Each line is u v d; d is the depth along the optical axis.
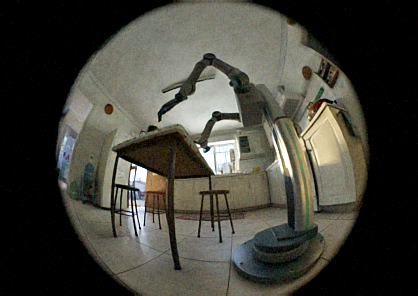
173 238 0.349
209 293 0.125
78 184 0.579
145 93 1.833
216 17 0.522
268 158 2.956
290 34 0.428
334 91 0.397
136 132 2.685
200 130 3.490
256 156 2.939
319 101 0.533
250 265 0.258
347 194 0.215
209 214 2.218
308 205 0.298
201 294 0.118
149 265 0.242
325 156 0.528
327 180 0.492
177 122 3.004
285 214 1.066
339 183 0.333
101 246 0.153
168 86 1.827
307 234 0.232
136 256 0.274
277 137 0.539
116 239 0.343
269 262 0.232
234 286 0.158
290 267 0.139
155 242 0.550
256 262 0.269
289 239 0.269
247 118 0.698
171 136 0.555
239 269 0.251
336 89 0.346
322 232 0.250
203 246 0.593
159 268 0.246
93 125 1.113
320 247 0.129
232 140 3.436
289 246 0.225
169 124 3.040
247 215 1.653
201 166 1.023
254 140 2.910
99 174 1.145
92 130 1.102
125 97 1.717
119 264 0.127
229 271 0.274
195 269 0.297
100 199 0.934
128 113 2.218
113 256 0.154
